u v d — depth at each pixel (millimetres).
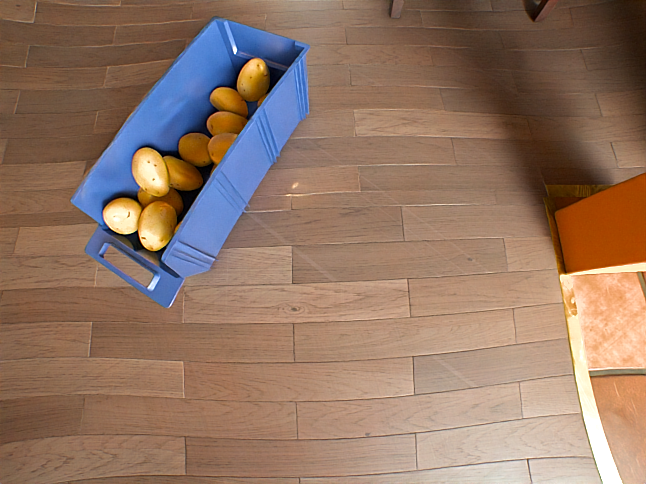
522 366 490
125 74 645
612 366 487
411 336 506
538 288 521
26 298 522
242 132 414
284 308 519
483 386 484
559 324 505
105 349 500
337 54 646
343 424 473
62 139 605
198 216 416
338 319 514
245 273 533
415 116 605
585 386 478
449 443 462
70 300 521
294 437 468
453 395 481
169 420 473
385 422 473
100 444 463
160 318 514
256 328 511
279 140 555
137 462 456
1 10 687
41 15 687
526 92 625
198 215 415
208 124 543
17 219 561
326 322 513
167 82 452
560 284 522
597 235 448
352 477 452
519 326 506
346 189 567
